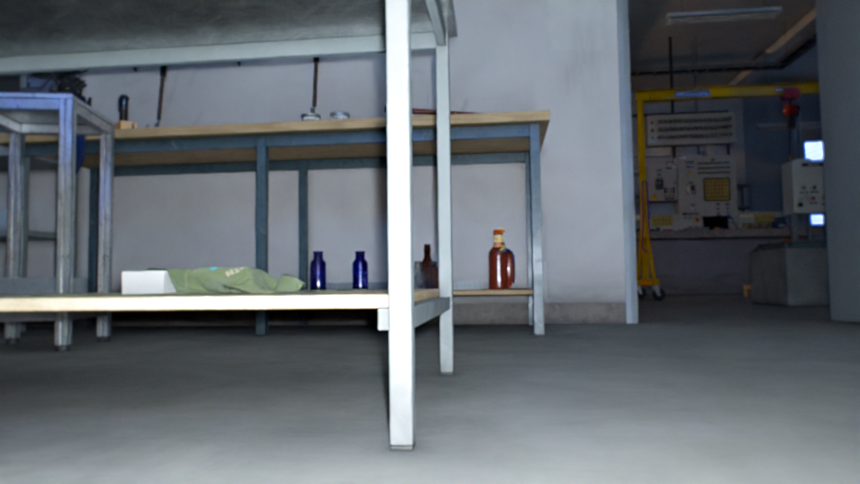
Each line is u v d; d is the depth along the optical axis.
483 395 1.215
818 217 14.114
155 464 0.775
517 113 2.583
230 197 3.442
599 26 3.262
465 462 0.766
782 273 4.842
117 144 2.840
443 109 1.525
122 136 2.780
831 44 3.095
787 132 11.812
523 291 2.657
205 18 1.452
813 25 8.766
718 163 9.101
